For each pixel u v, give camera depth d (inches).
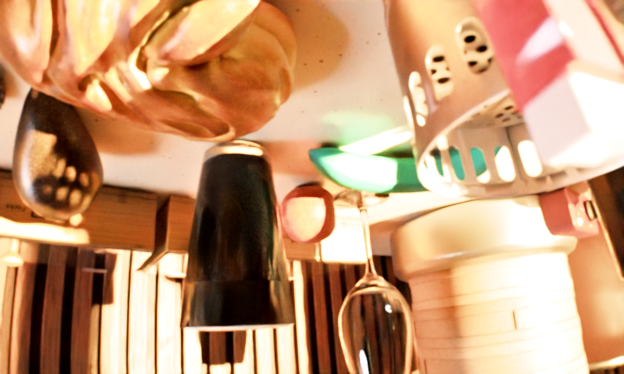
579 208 17.09
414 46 3.85
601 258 23.69
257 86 6.29
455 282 18.42
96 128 9.95
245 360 23.11
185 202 15.39
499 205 17.58
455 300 18.13
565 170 5.18
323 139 11.85
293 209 14.31
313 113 10.34
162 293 21.68
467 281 18.00
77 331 18.02
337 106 10.09
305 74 8.67
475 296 17.49
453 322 17.98
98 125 9.82
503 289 16.96
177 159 12.35
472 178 5.53
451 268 18.71
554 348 15.67
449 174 5.36
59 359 16.92
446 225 18.56
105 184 13.82
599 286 22.87
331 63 8.35
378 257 33.37
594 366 21.69
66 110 7.84
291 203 14.44
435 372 18.42
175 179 13.94
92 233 12.85
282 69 6.69
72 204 9.10
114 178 13.36
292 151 12.49
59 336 17.35
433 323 19.10
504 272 17.28
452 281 18.57
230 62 5.95
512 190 5.45
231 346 23.41
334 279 29.68
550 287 16.81
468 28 3.61
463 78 3.12
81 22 4.40
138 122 7.09
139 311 20.47
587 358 22.13
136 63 5.55
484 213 17.68
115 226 13.46
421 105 5.07
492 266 17.52
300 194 14.54
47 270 18.20
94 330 19.07
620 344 21.32
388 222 22.41
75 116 8.25
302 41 7.59
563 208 16.47
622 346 21.30
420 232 19.71
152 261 16.62
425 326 19.78
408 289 32.01
